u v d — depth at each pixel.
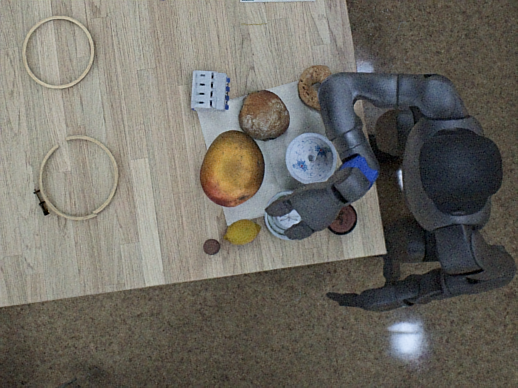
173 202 2.757
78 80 2.808
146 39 2.820
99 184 2.780
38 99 2.823
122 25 2.830
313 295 3.533
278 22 2.796
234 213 2.740
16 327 3.602
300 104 2.762
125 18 2.832
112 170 2.782
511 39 3.588
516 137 3.545
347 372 3.492
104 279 2.747
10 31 2.854
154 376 3.542
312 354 3.508
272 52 2.787
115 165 2.771
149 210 2.760
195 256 2.735
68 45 2.835
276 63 2.782
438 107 2.466
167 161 2.773
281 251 2.718
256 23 2.800
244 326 3.539
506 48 3.586
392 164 3.567
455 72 3.590
